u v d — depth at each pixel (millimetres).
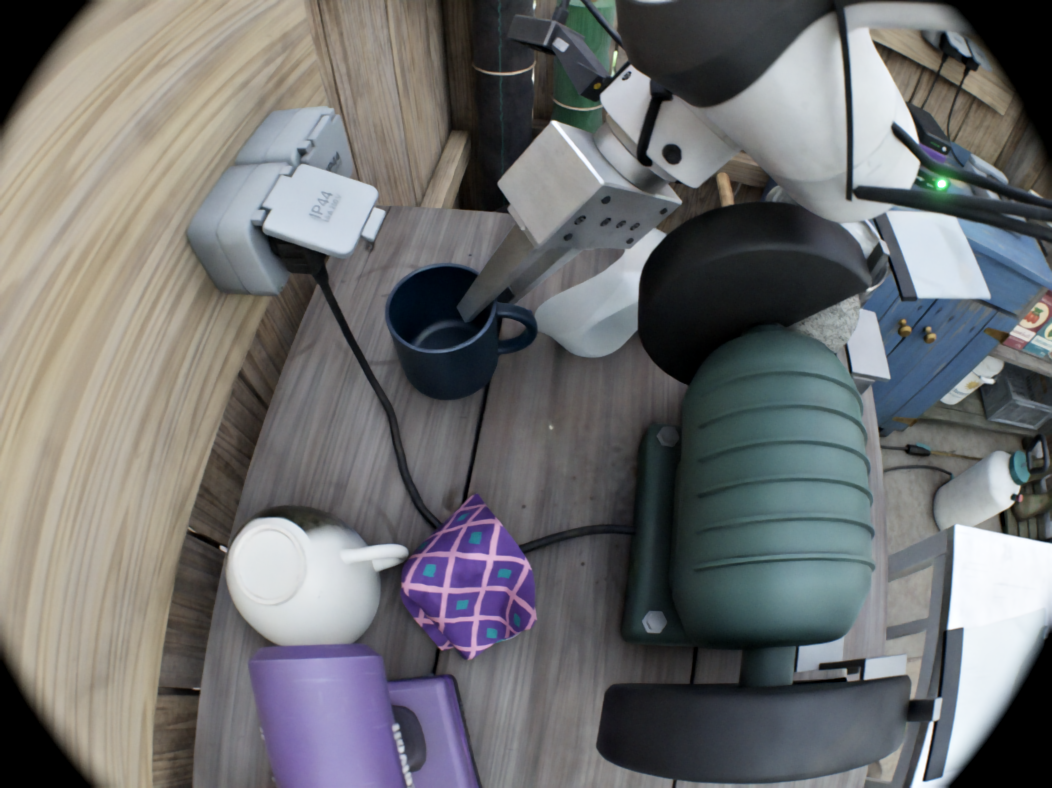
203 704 333
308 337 504
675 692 196
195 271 310
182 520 322
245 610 312
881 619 367
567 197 303
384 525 419
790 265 279
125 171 215
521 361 491
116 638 233
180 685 372
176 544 314
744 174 1151
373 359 492
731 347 299
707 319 339
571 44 320
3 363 150
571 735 340
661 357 388
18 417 164
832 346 353
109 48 161
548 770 326
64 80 140
